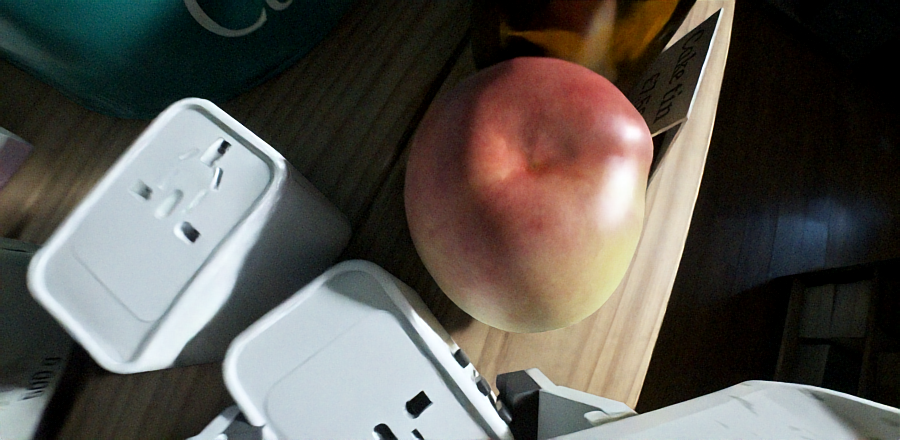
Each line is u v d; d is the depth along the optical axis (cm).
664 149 12.8
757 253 120.4
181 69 10.5
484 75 6.7
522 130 6.3
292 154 12.9
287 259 9.4
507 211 6.2
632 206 7.1
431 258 7.5
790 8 139.0
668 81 12.3
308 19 12.5
